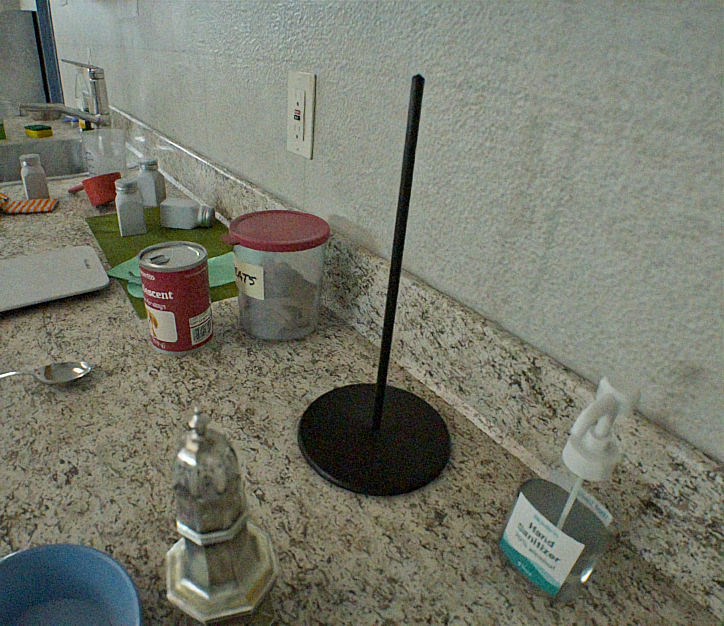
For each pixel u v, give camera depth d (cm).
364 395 49.5
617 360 37.0
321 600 31.5
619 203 33.8
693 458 31.8
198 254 53.1
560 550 29.7
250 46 72.8
